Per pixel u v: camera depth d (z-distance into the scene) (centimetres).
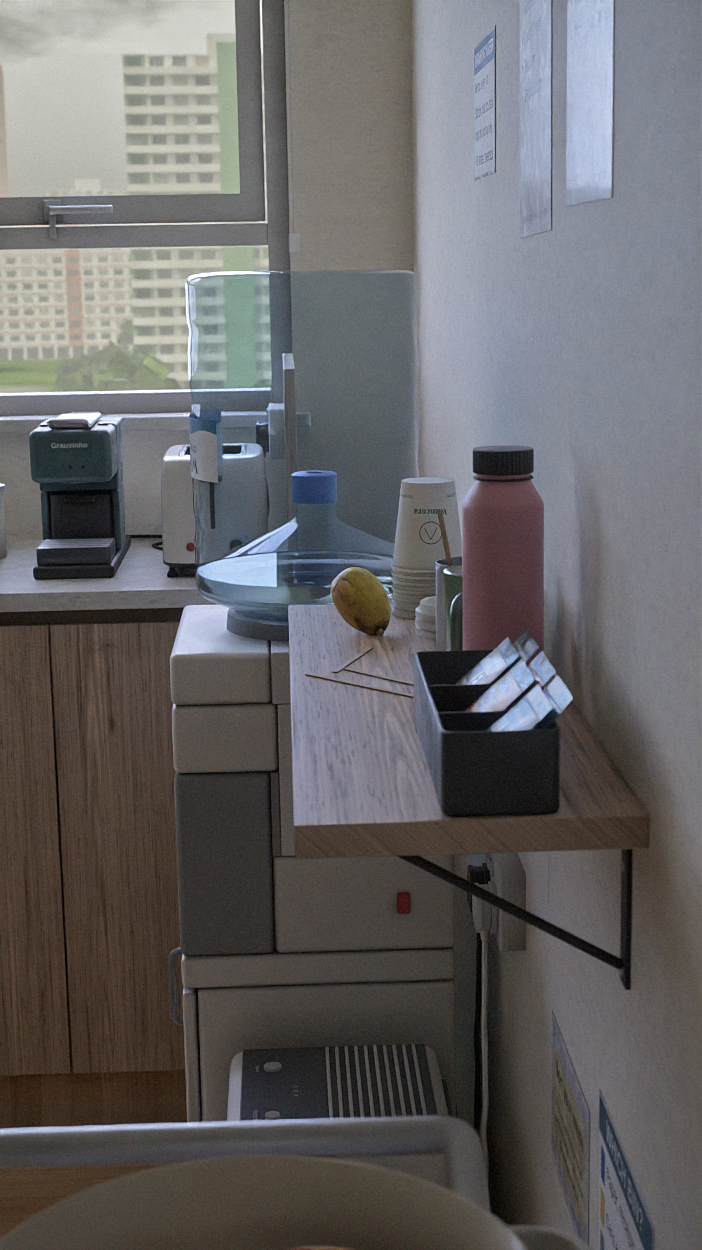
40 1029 295.2
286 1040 214.3
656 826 121.0
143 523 333.7
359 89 320.3
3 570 300.6
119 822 288.9
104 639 283.0
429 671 147.5
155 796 288.3
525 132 175.3
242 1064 206.1
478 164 216.5
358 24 318.1
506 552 148.7
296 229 324.5
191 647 208.5
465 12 228.1
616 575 133.4
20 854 289.3
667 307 113.5
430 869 130.2
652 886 122.9
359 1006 213.9
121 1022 295.5
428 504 189.4
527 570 149.5
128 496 332.7
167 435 330.8
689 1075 112.7
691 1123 112.5
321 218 324.3
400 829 122.6
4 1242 83.9
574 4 145.1
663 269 114.5
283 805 208.7
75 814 288.3
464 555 151.3
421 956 213.0
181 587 281.9
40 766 286.6
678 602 112.5
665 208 113.4
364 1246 90.3
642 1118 128.5
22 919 291.4
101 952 293.0
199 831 208.9
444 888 211.4
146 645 283.5
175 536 288.3
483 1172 100.9
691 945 111.2
